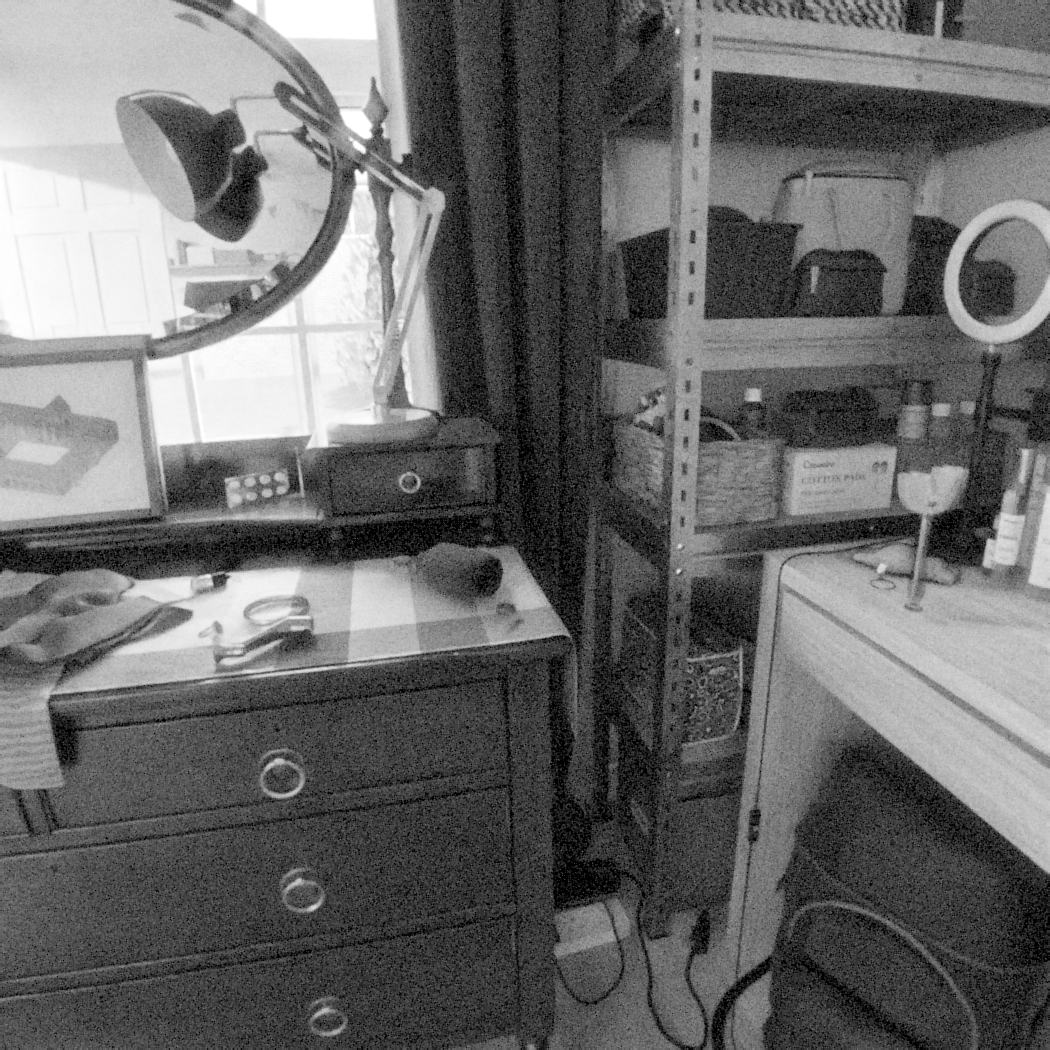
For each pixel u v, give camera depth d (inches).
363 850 27.28
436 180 39.53
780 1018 36.15
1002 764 23.35
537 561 50.14
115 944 26.16
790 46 32.21
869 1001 33.52
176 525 34.52
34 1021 26.44
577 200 41.11
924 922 30.96
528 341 45.07
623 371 50.86
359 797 26.52
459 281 43.80
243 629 27.32
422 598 29.96
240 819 25.71
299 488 40.42
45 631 25.50
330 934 28.01
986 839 30.05
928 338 38.51
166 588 31.77
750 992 43.07
